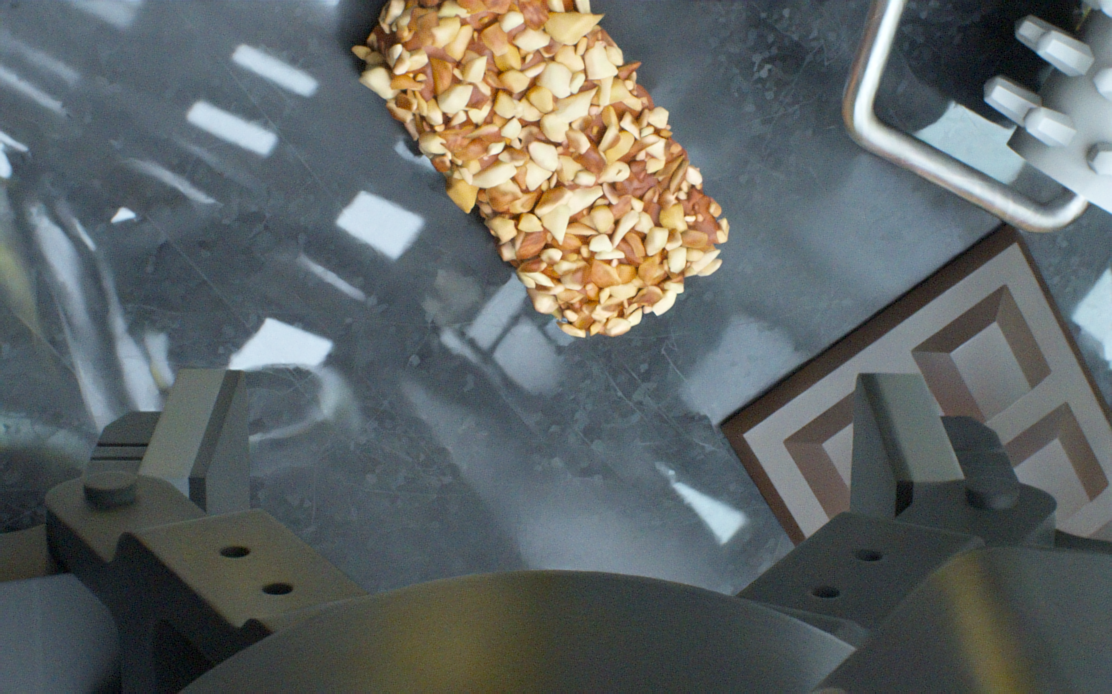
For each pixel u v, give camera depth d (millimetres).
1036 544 253
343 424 464
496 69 430
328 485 468
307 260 448
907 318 493
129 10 419
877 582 227
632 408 484
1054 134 453
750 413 492
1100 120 453
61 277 433
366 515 473
